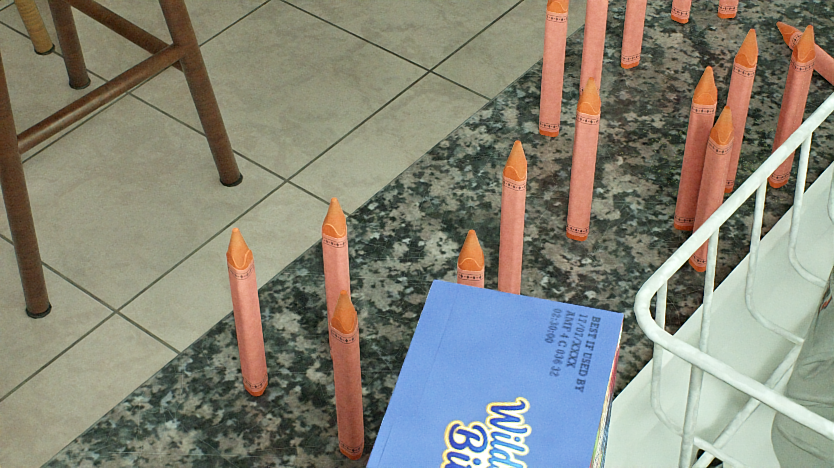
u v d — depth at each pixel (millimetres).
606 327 442
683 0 886
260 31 2367
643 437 660
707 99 704
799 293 724
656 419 667
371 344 708
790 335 674
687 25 896
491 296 452
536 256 751
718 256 749
